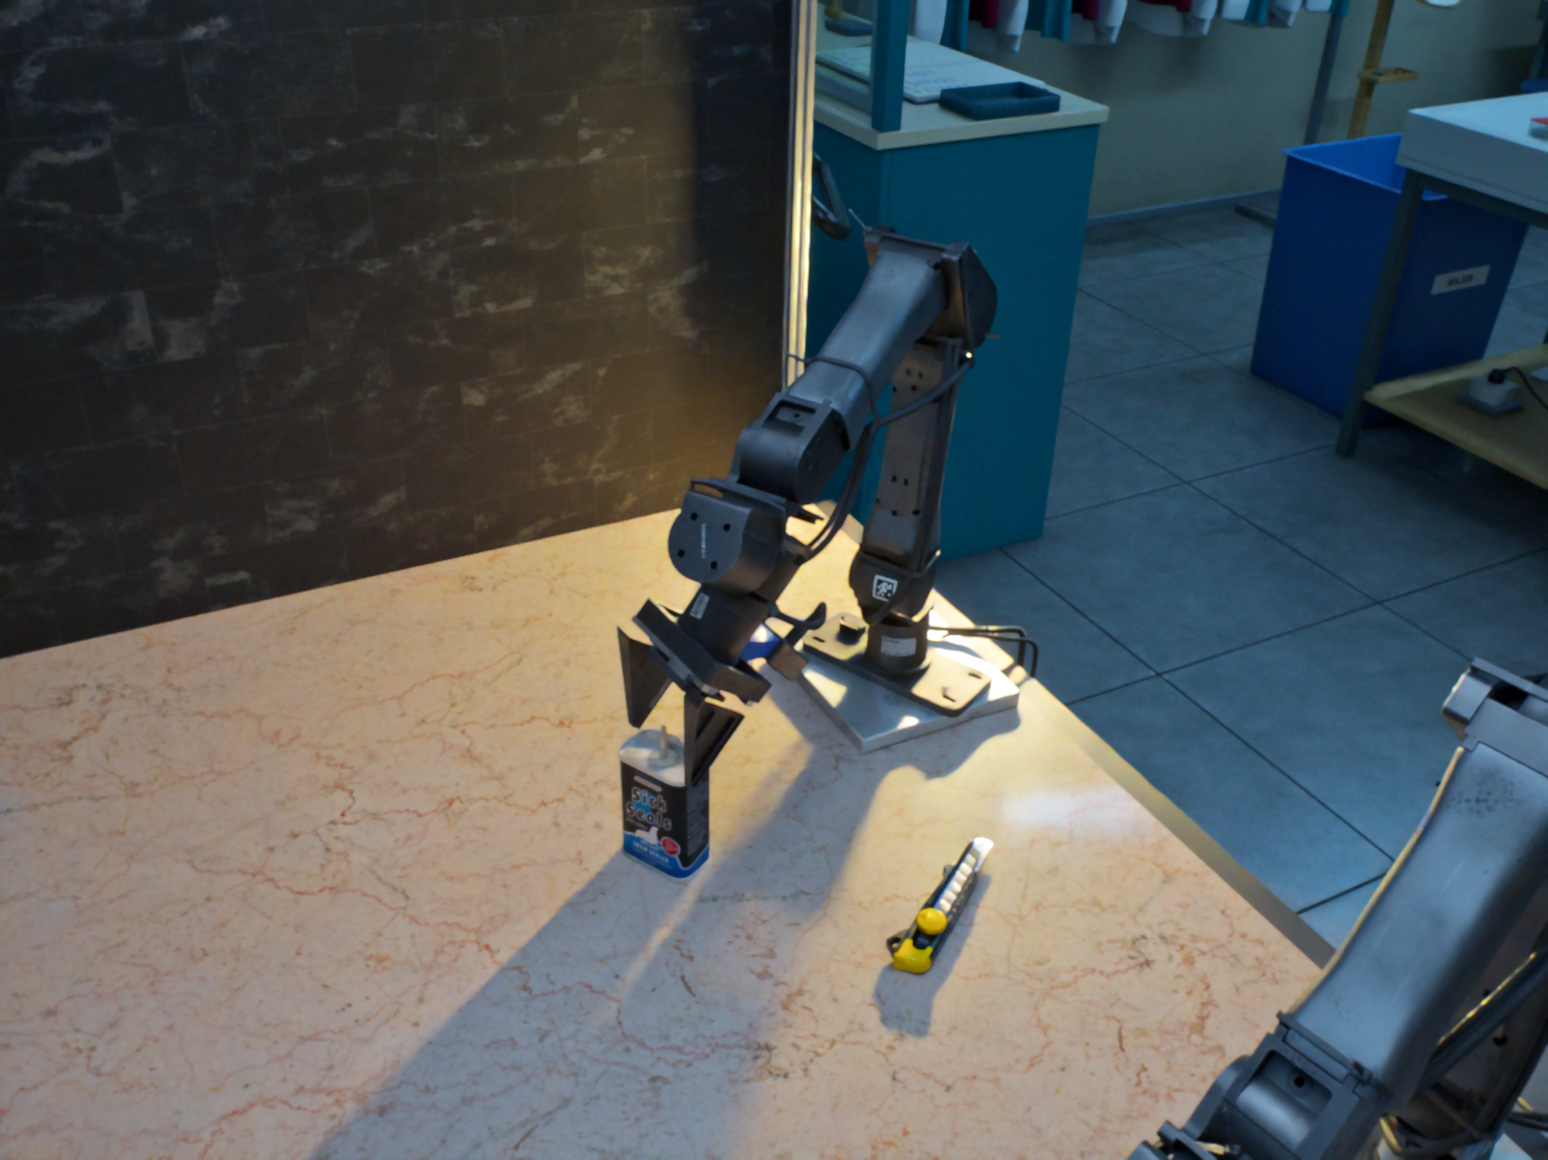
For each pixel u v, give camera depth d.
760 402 1.718
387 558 1.585
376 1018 1.063
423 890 1.177
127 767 1.299
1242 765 2.557
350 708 1.383
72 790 1.271
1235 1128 0.677
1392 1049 0.657
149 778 1.287
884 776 1.317
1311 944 1.156
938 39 3.875
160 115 1.269
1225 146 5.290
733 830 1.249
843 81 2.712
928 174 2.628
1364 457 3.628
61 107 1.230
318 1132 0.978
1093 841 1.250
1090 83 4.866
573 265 1.520
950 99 2.673
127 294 1.327
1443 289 3.630
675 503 1.731
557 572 1.606
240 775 1.294
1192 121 5.158
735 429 1.719
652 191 1.522
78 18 1.205
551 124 1.436
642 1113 0.998
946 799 1.292
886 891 1.190
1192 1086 1.030
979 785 1.310
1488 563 3.190
